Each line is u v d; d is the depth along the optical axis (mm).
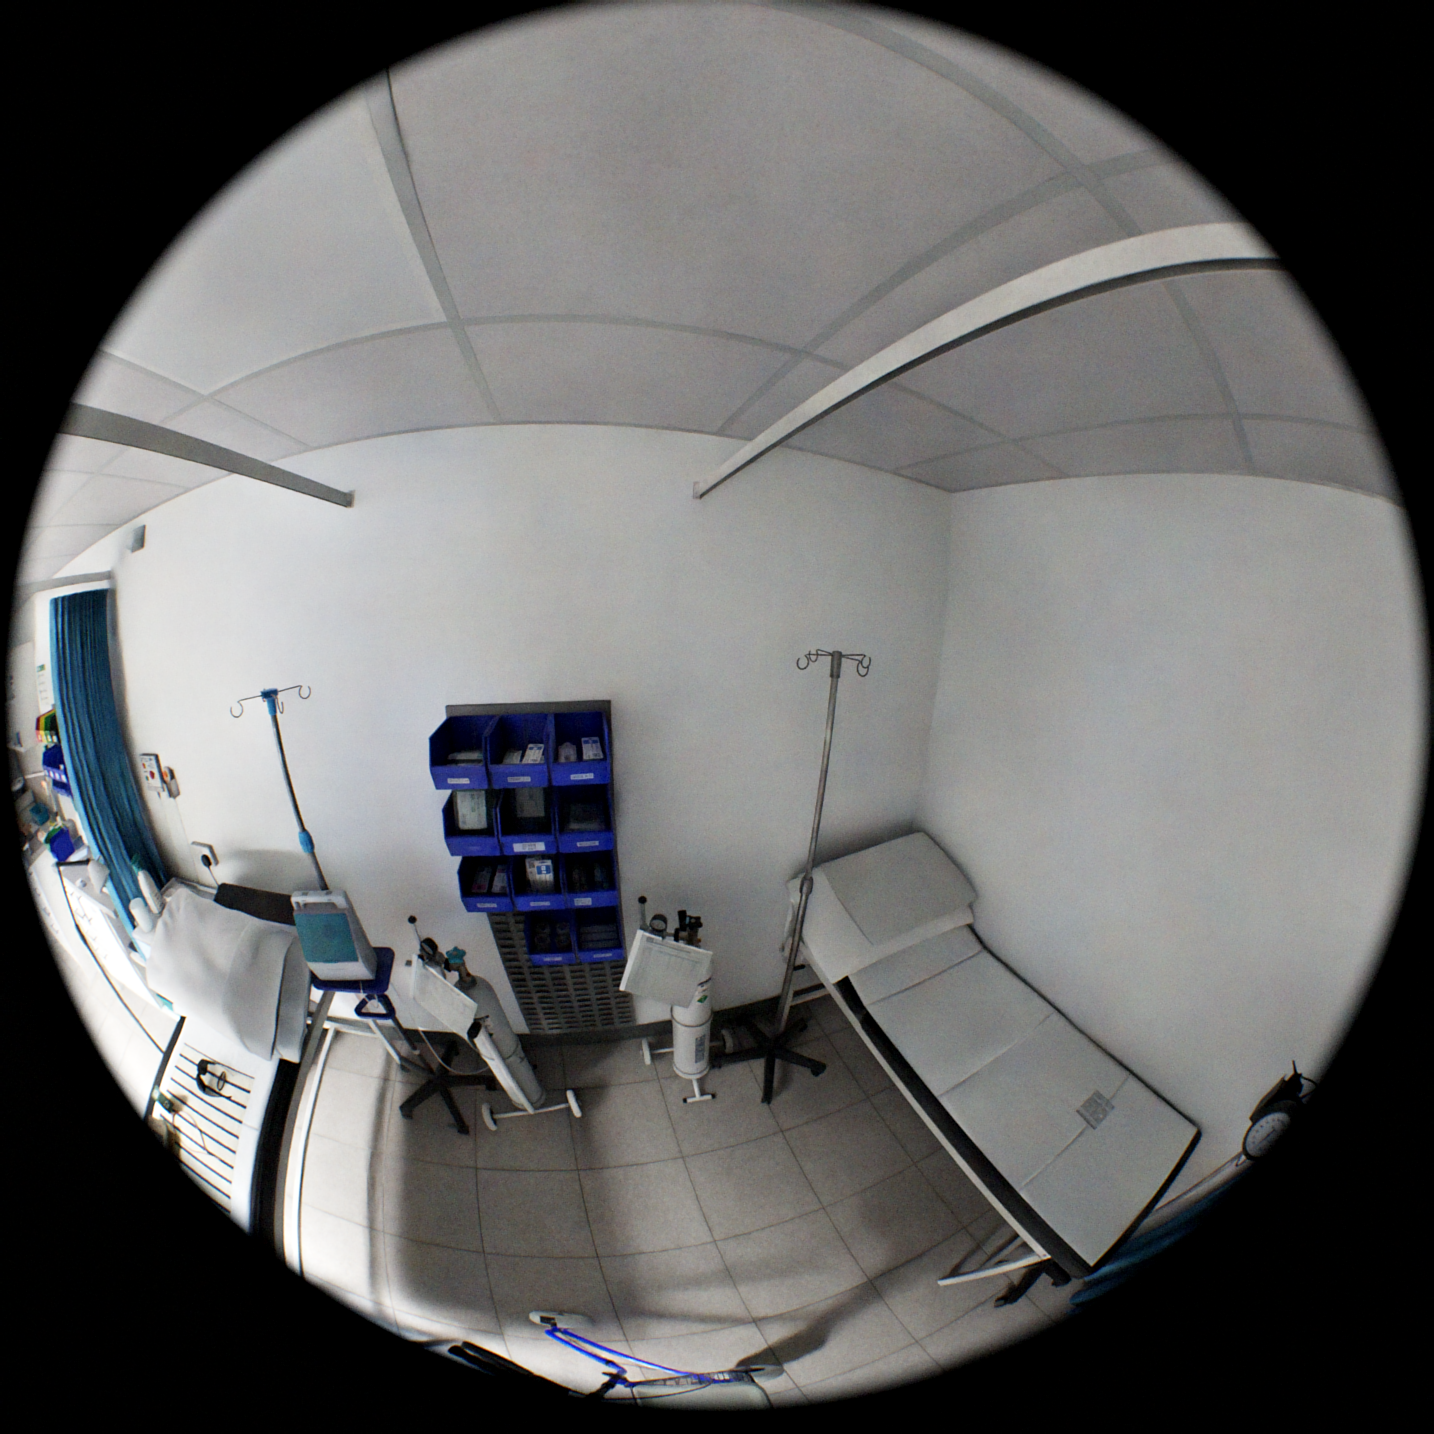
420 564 936
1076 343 349
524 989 1305
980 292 333
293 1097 392
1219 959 408
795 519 1221
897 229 263
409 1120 832
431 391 643
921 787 1637
